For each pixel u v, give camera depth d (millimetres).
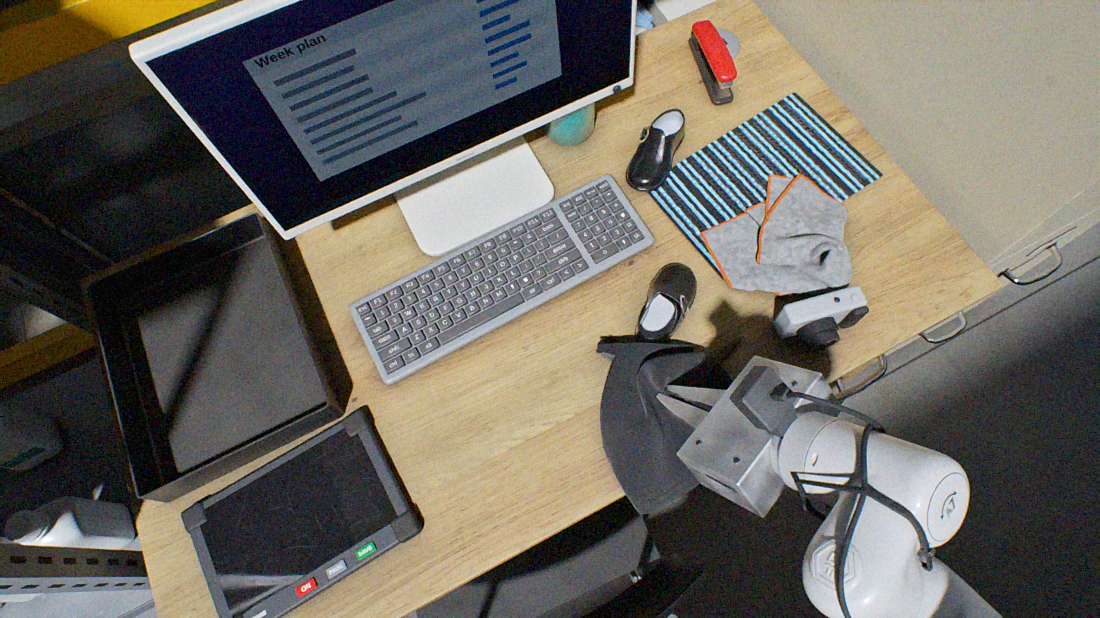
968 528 1473
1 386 1209
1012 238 906
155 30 883
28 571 699
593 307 932
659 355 872
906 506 484
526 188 1001
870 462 517
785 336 887
